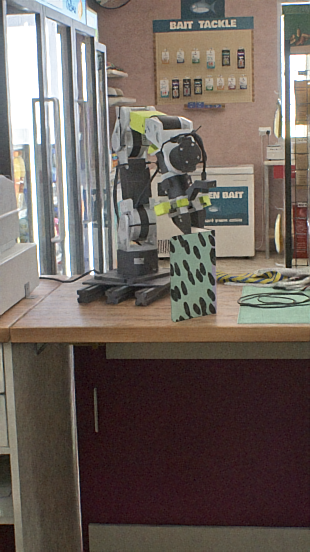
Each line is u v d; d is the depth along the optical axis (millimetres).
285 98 3752
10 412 2013
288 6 11130
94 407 2558
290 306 2068
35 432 2183
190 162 2005
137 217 2239
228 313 2030
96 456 2623
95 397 2552
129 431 2600
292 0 8954
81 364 2581
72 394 2598
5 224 2209
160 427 2589
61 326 1951
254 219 8923
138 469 2616
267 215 8717
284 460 2568
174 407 2574
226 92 9108
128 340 1937
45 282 2475
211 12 9007
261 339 1908
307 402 2533
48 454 2309
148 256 2274
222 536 2607
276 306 2064
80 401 2600
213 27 9011
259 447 2569
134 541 2638
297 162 3912
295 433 2551
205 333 1918
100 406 2596
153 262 2290
